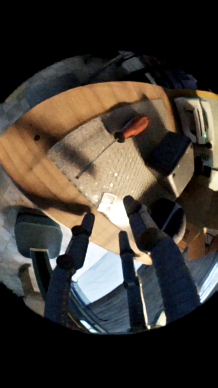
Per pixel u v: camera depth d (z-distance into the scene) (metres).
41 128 0.069
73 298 1.041
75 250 0.071
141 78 0.614
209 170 0.297
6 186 0.481
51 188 0.100
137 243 0.058
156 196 0.272
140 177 0.194
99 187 0.142
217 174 0.404
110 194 0.153
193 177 0.621
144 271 1.100
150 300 0.697
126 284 0.072
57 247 0.710
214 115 0.172
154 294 0.755
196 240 0.355
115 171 0.150
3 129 0.276
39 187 0.090
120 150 0.143
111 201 0.166
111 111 0.108
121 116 0.120
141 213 0.078
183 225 0.217
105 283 2.479
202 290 0.361
